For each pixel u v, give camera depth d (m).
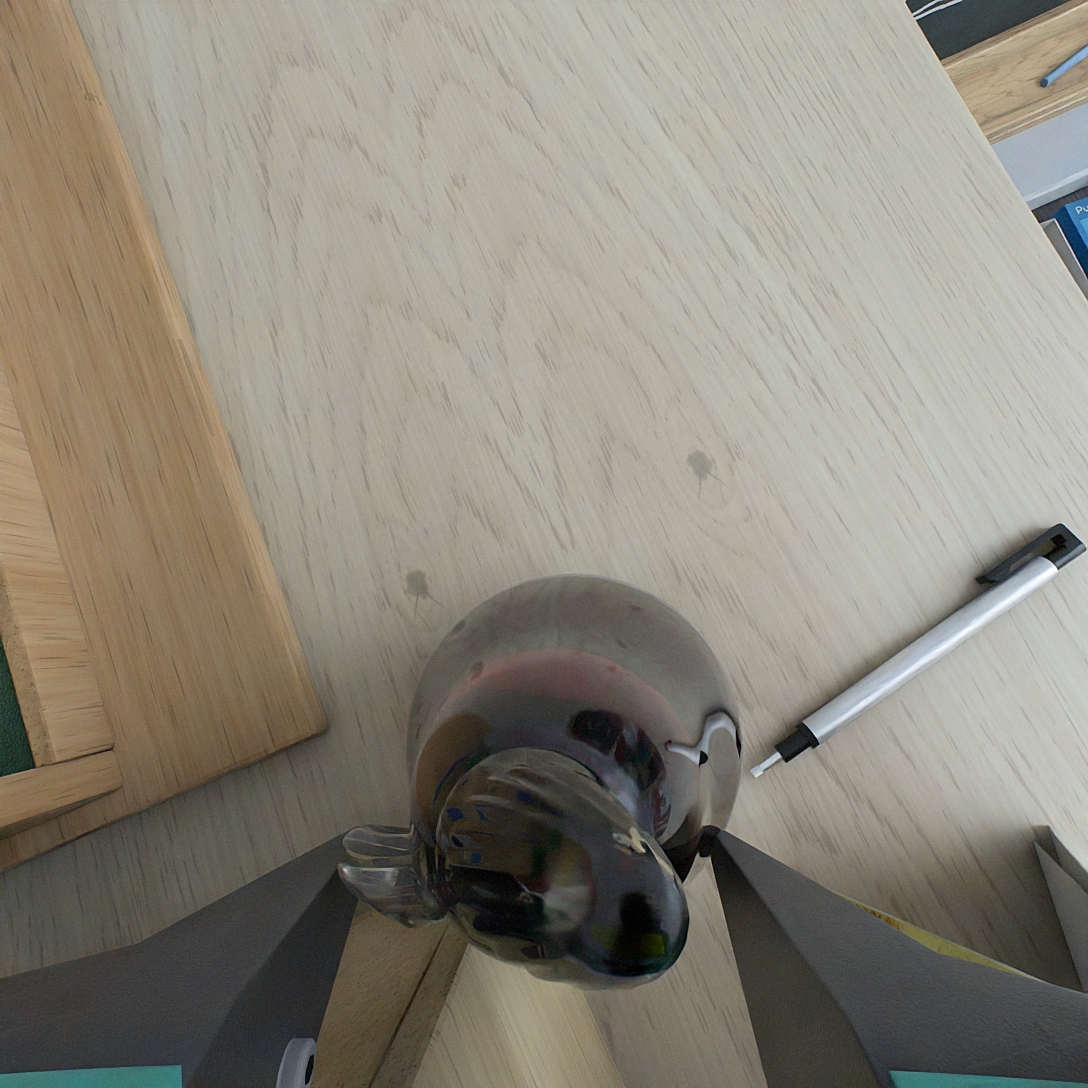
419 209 0.234
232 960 0.077
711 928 0.191
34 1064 0.063
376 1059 0.102
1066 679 0.198
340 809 0.202
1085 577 0.202
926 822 0.193
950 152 0.227
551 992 0.163
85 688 0.194
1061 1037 0.068
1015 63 0.694
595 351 0.222
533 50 0.242
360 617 0.211
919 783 0.195
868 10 0.238
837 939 0.084
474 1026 0.114
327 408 0.224
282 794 0.204
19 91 0.236
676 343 0.221
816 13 0.239
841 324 0.219
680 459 0.214
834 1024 0.071
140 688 0.199
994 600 0.195
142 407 0.214
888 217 0.225
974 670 0.199
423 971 0.127
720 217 0.228
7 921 0.202
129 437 0.213
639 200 0.230
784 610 0.205
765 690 0.201
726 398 0.217
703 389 0.218
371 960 0.149
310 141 0.241
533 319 0.225
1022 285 0.218
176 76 0.248
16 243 0.226
